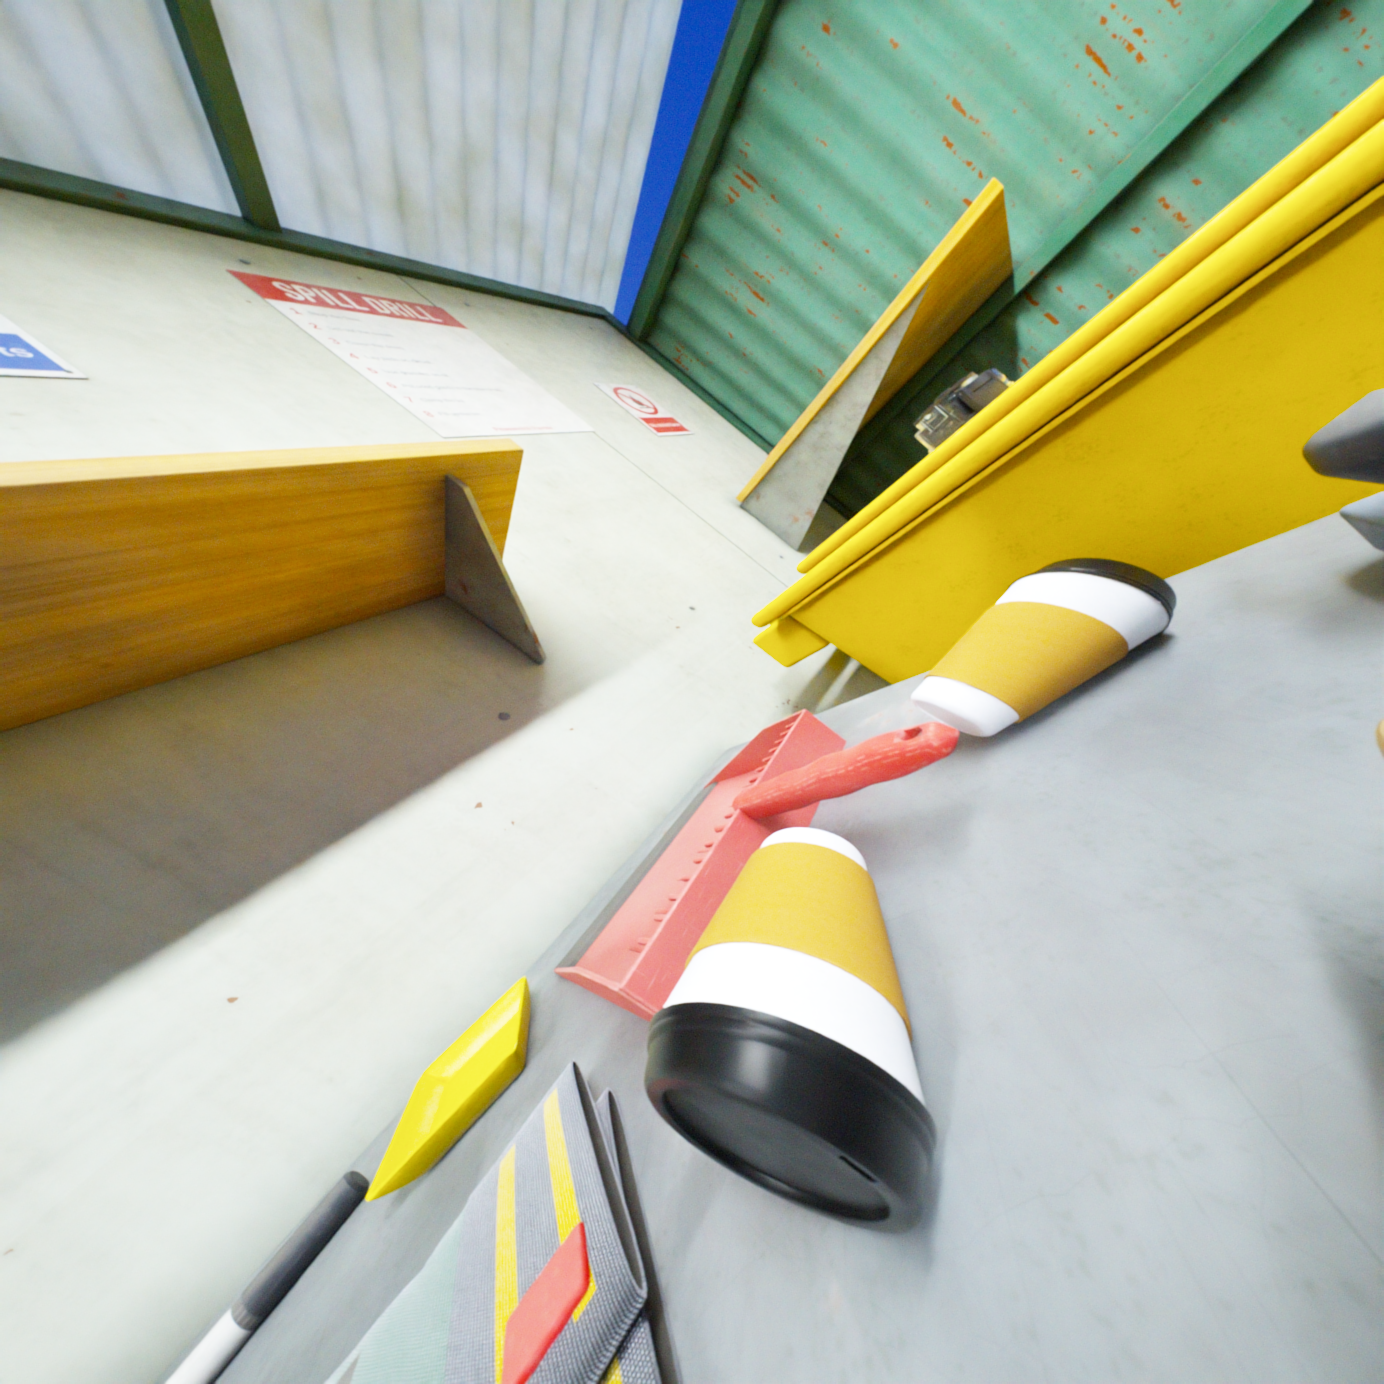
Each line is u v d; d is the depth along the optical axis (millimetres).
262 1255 230
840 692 781
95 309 481
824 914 118
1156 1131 74
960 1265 75
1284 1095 69
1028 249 817
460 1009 318
